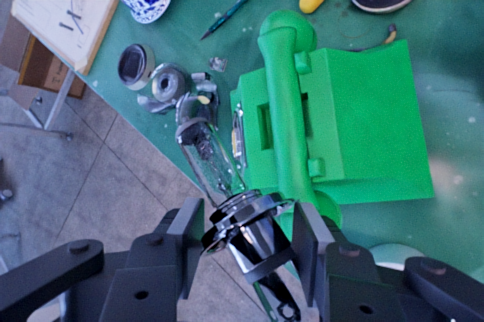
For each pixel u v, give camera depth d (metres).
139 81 0.534
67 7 0.669
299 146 0.252
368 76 0.276
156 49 0.537
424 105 0.327
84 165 1.877
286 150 0.253
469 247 0.299
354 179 0.267
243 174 0.336
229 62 0.457
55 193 2.014
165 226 0.105
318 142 0.257
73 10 0.656
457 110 0.312
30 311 0.061
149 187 1.585
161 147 0.515
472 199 0.301
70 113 1.990
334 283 0.058
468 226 0.301
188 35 0.502
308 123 0.284
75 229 1.878
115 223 1.698
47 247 2.017
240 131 0.318
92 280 0.075
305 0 0.381
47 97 2.145
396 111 0.284
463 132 0.308
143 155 1.624
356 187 0.296
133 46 0.542
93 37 0.613
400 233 0.330
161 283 0.057
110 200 1.733
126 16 0.585
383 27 0.353
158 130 0.521
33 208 2.137
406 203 0.329
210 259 1.365
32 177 2.172
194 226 0.103
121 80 0.552
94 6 0.619
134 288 0.055
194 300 1.394
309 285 0.091
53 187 2.030
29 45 1.538
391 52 0.295
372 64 0.281
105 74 0.605
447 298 0.064
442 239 0.311
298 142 0.252
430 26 0.329
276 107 0.260
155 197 1.562
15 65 1.851
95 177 1.815
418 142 0.290
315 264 0.090
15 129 1.678
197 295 1.387
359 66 0.273
